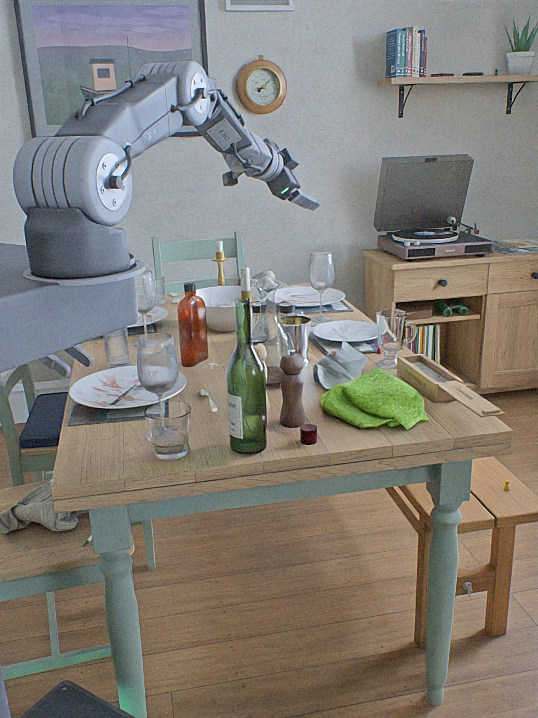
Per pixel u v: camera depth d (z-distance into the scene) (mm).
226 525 2469
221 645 1906
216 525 2471
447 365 3649
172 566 2251
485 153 3441
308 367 1777
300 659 1848
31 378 2346
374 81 3221
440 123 3347
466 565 2210
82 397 1577
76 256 787
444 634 1610
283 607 2046
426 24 3187
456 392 1476
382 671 1800
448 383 1527
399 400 1437
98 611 2054
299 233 3378
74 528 1646
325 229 3398
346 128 3263
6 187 3044
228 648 1895
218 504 1399
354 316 2216
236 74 3089
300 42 3101
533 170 3522
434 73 3265
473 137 3403
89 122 829
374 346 1907
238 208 3279
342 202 3373
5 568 1505
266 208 3306
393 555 2272
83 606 2077
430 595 1591
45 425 2132
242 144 1220
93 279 793
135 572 2227
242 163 1251
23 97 2945
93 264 796
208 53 3038
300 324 1744
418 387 1602
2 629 1993
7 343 741
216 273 3357
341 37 3129
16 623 2015
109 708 1405
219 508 1403
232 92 3109
